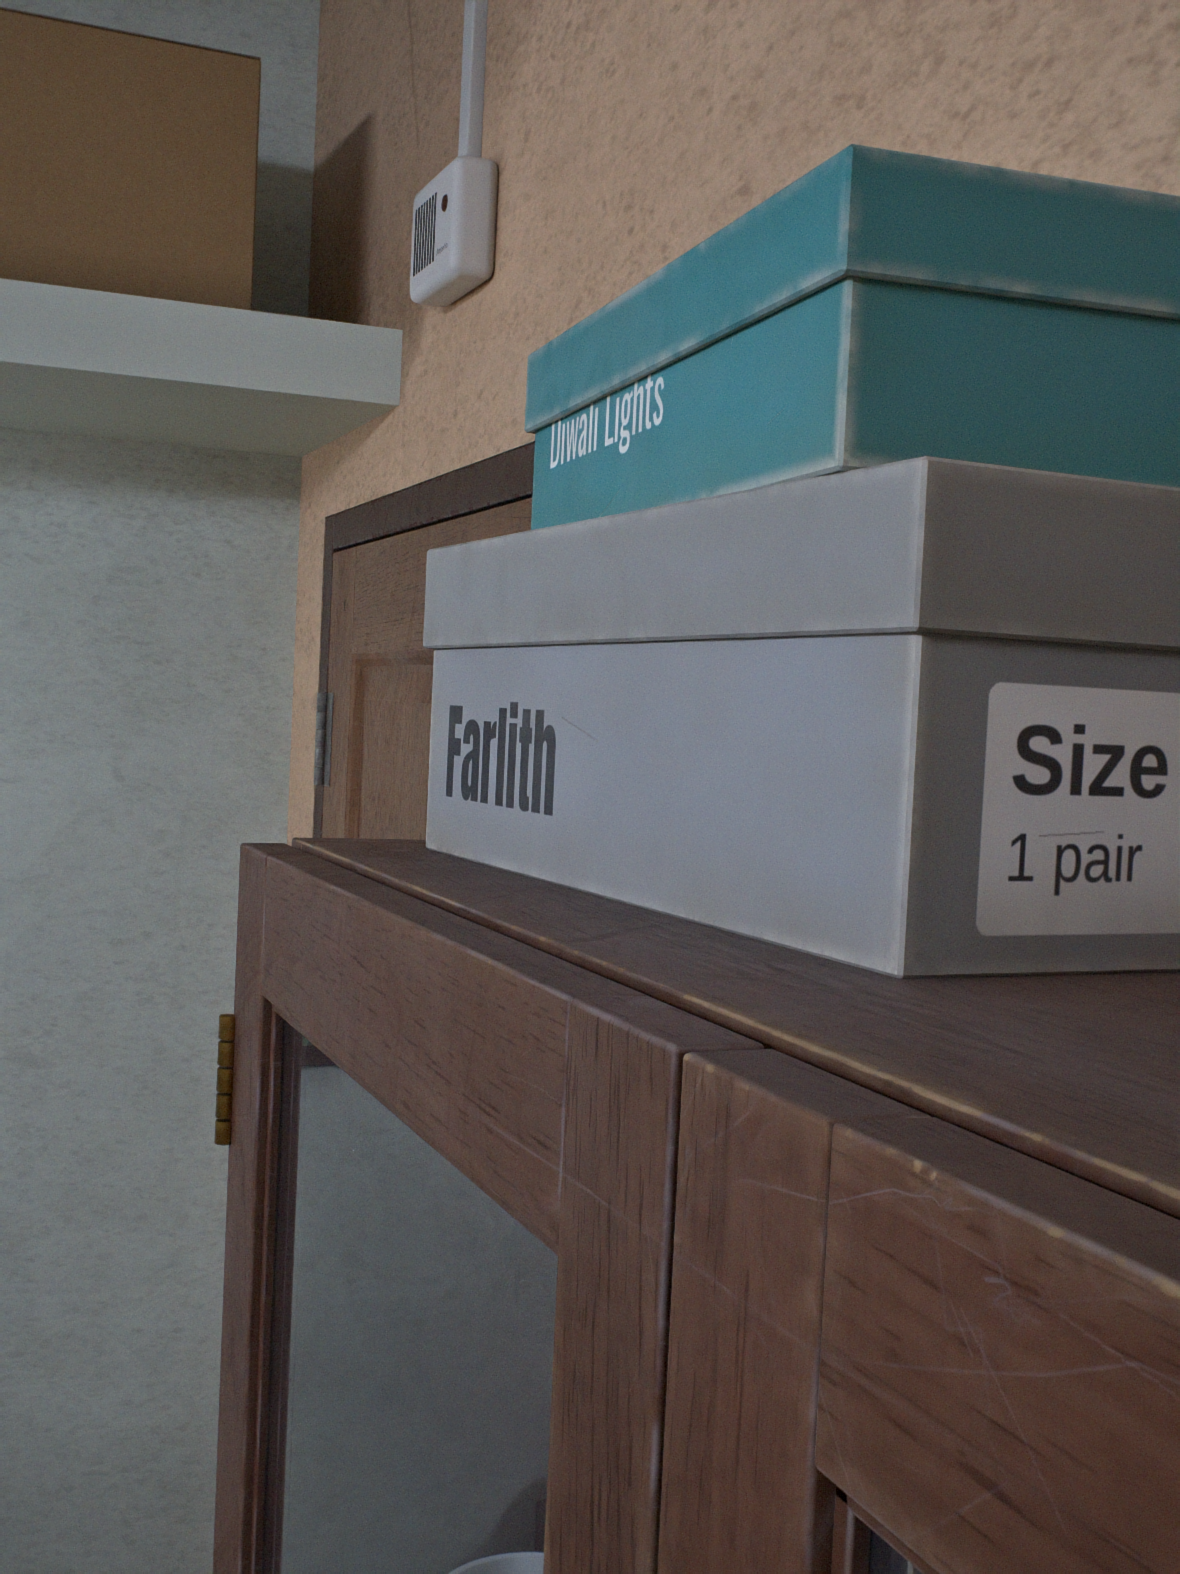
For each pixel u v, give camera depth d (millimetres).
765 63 964
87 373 1557
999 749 381
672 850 469
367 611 1743
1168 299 409
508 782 576
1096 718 391
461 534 1461
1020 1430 205
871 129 856
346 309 1853
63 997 1973
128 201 1581
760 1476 264
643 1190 307
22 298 1519
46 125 1549
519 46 1352
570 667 533
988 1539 210
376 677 1740
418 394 1588
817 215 397
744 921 434
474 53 1426
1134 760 397
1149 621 392
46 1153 1976
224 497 2006
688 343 473
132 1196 2014
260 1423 624
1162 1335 183
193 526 1995
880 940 380
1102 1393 191
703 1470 282
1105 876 395
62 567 1945
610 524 502
